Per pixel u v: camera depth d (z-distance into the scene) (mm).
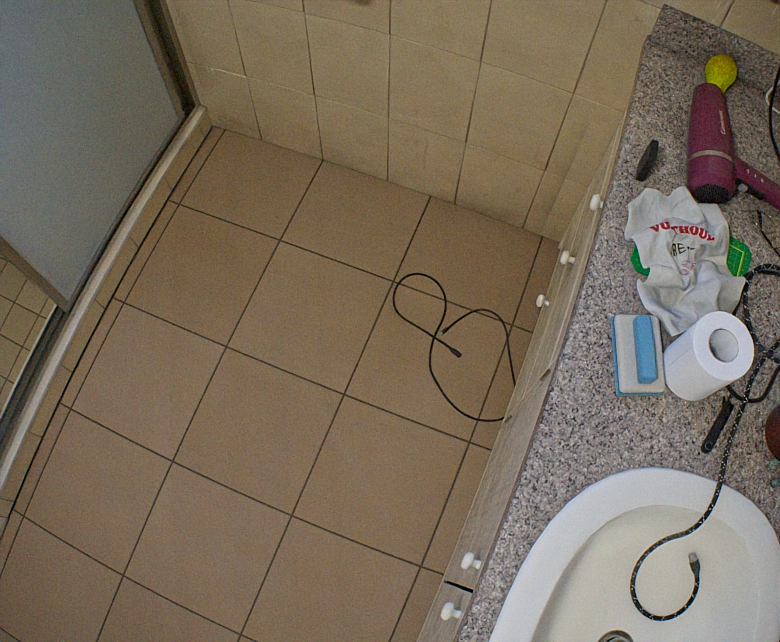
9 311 1709
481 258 1836
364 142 1778
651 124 1002
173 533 1541
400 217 1877
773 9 900
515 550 764
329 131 1790
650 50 1066
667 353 837
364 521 1571
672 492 779
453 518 1579
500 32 1232
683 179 965
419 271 1817
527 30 1199
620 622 846
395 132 1684
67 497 1559
